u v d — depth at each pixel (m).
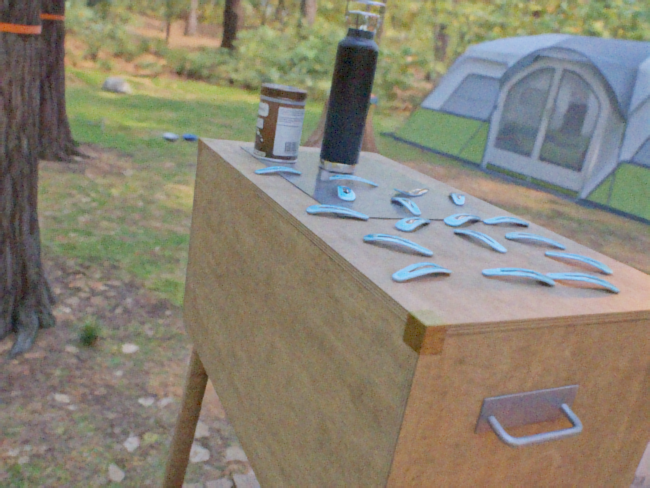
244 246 0.912
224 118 9.509
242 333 0.920
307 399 0.703
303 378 0.714
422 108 10.101
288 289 0.755
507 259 0.709
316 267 0.681
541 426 0.615
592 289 0.653
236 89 14.826
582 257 0.737
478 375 0.542
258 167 0.984
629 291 0.667
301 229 0.718
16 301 2.426
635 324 0.619
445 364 0.518
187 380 1.319
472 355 0.528
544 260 0.731
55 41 5.011
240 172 0.930
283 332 0.770
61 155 5.201
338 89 0.996
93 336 2.409
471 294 0.577
